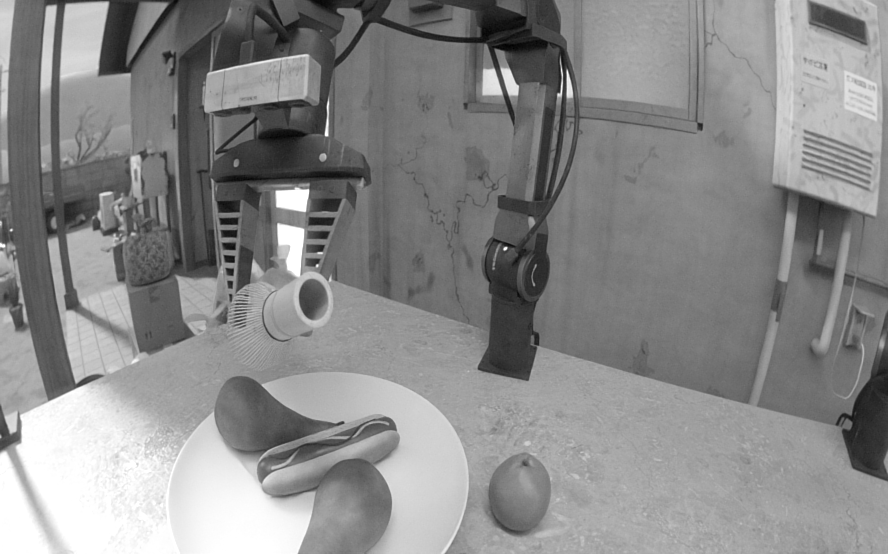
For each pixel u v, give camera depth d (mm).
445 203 1543
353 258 1768
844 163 579
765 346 868
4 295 2214
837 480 255
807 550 201
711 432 390
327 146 271
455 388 500
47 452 254
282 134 274
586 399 477
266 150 274
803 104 629
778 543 223
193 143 3200
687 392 476
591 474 355
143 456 311
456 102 1425
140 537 226
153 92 3754
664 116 1032
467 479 298
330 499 243
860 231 662
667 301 1119
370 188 1649
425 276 1671
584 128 1175
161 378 446
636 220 1136
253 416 317
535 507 281
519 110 491
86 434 306
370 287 1751
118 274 2976
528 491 284
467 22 1322
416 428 384
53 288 619
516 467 299
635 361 1217
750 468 321
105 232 4945
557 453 387
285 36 265
